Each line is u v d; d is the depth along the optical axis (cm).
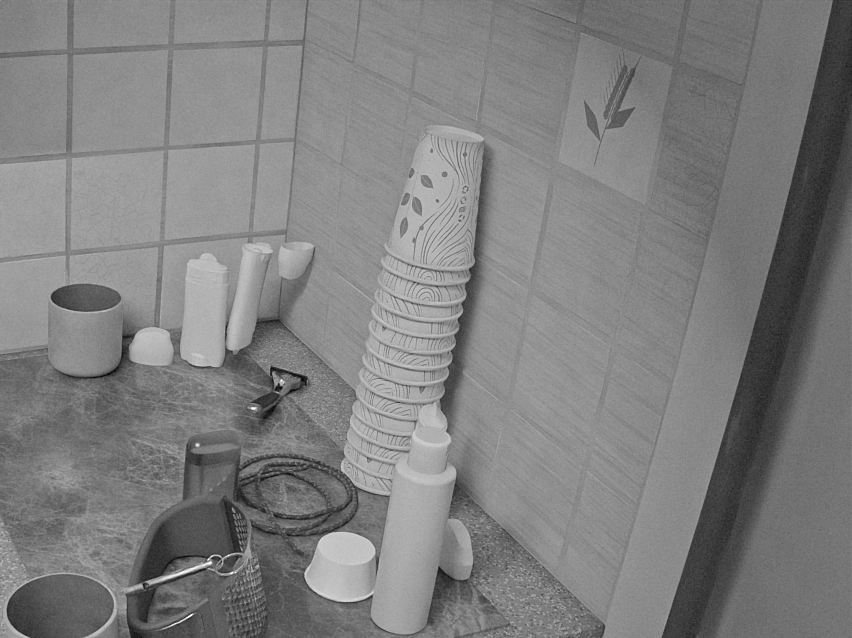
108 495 113.9
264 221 142.3
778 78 74.5
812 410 76.5
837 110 65.0
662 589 92.8
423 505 91.3
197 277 132.5
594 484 98.8
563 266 98.4
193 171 136.0
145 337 136.0
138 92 129.2
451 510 114.0
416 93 114.3
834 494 75.7
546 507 105.4
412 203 103.7
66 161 130.4
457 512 113.8
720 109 79.6
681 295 86.3
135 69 127.8
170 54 128.4
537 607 101.6
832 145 66.0
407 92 115.7
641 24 85.2
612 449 96.1
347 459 116.7
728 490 78.1
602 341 95.4
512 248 104.4
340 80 127.0
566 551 103.7
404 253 105.1
